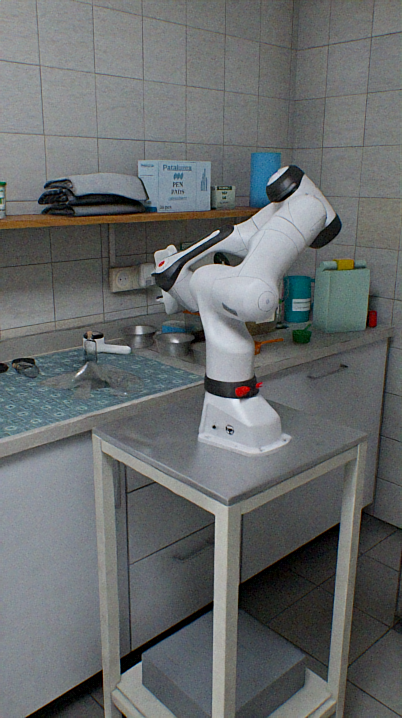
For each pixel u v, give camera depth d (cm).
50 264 204.9
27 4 182.1
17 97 185.7
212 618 178.2
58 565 159.5
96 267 217.4
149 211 212.9
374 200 250.6
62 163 200.3
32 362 192.4
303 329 243.9
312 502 238.0
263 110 257.7
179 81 225.3
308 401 221.9
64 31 191.5
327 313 234.9
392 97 237.0
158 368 192.5
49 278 205.7
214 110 239.5
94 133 206.0
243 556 214.4
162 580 188.2
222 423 138.7
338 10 246.8
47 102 192.5
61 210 186.6
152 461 131.7
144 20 210.1
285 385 210.5
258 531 217.4
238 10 237.3
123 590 177.6
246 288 126.4
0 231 190.8
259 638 170.6
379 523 274.6
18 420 150.8
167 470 128.2
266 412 137.8
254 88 251.6
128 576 178.7
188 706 152.2
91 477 161.0
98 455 148.2
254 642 169.1
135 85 212.9
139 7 207.7
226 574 119.9
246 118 252.0
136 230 225.9
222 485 120.6
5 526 146.2
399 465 264.8
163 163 206.9
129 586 179.4
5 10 178.1
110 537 154.9
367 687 186.0
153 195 209.6
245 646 167.6
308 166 270.8
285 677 159.5
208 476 124.2
